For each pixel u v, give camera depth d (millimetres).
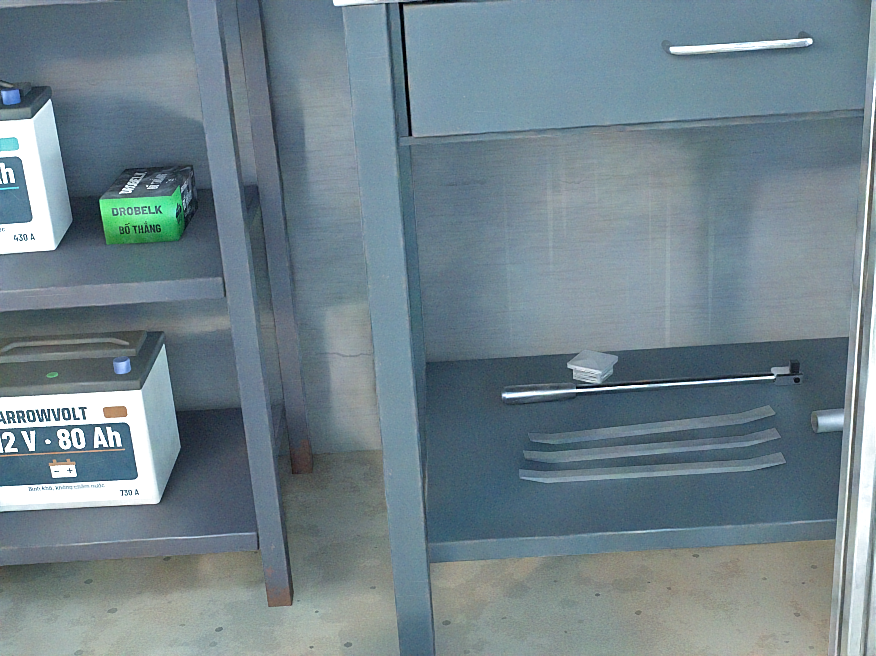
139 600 1901
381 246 1427
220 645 1791
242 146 2060
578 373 2019
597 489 1719
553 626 1784
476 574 1909
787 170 2086
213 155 1606
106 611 1881
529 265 2144
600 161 2076
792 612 1780
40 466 1886
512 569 1915
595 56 1353
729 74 1362
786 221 2119
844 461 1373
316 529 2050
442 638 1774
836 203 2108
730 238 2129
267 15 1981
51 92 1847
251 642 1792
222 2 1973
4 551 1831
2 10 1974
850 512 1378
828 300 2174
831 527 1622
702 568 1888
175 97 2029
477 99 1369
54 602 1910
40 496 1906
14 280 1711
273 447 1778
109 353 1905
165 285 1679
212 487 1949
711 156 2075
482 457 1817
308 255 2132
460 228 2117
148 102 2031
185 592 1913
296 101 2033
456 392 2010
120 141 2055
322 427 2255
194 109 2036
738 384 1964
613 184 2091
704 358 2067
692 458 1778
